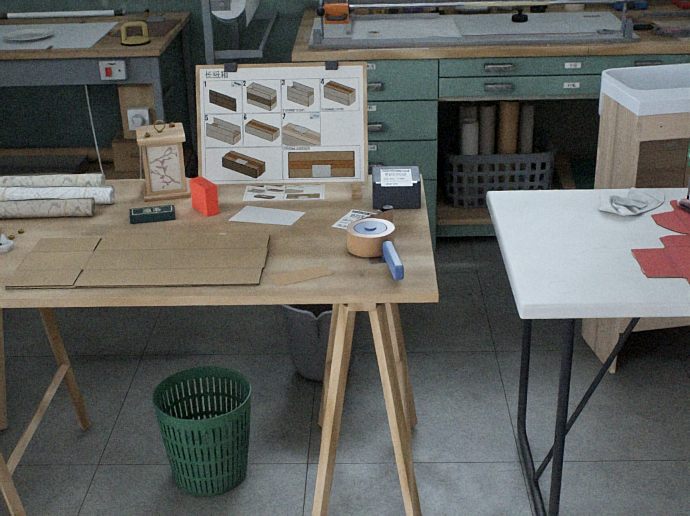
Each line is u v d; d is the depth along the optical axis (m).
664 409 2.910
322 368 3.030
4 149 4.482
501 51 3.562
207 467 2.547
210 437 2.496
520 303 2.008
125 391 3.085
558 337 3.315
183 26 4.174
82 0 4.360
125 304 2.015
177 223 2.355
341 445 2.795
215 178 2.491
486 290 3.645
